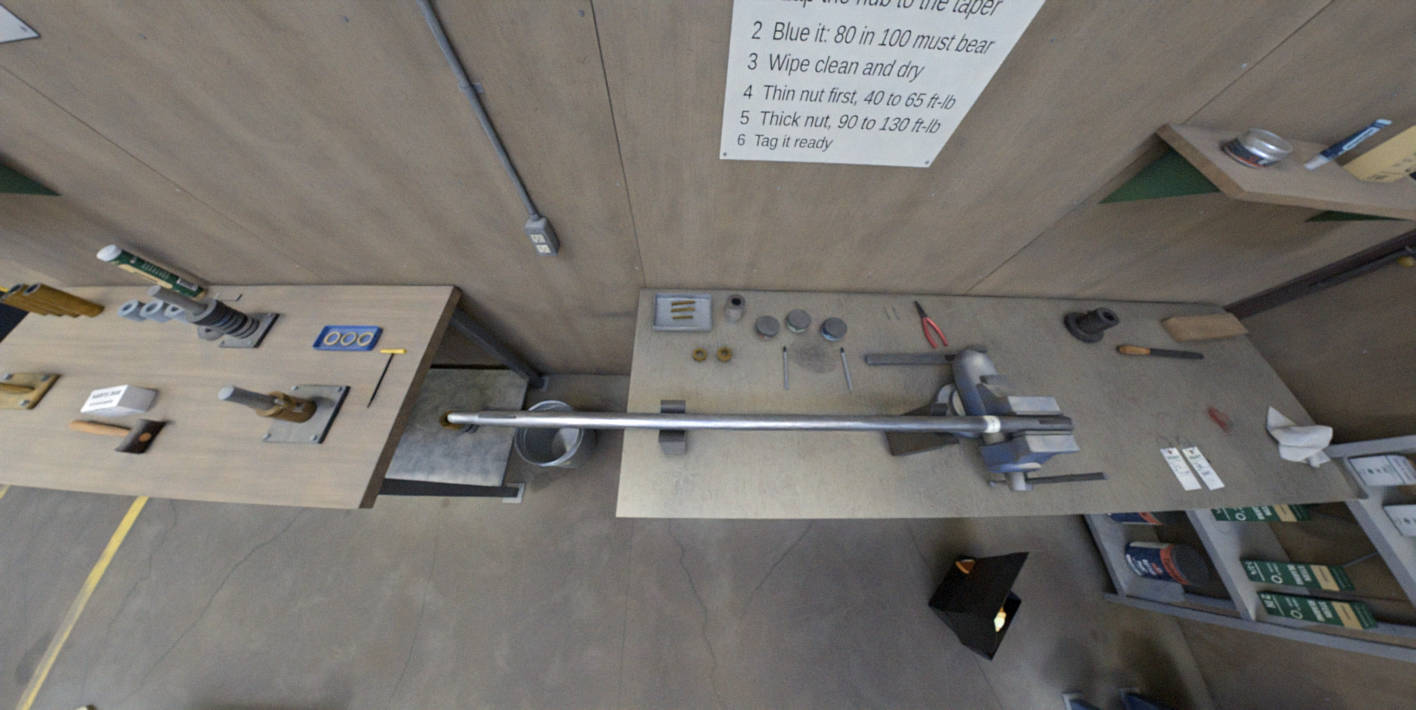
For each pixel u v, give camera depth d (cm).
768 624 137.6
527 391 185.3
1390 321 89.2
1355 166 53.0
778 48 50.9
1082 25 46.3
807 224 85.0
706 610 139.6
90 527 144.3
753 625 137.3
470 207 80.4
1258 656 112.9
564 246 93.3
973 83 54.4
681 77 55.0
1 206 73.7
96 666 119.9
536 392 185.1
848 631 136.8
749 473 82.8
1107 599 141.3
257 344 96.3
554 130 63.2
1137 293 109.7
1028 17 45.9
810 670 130.4
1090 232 84.8
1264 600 100.5
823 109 59.2
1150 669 129.7
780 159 68.4
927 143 64.4
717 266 101.0
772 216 82.8
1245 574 105.3
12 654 118.7
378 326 98.8
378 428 85.9
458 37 49.4
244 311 102.8
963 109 58.3
